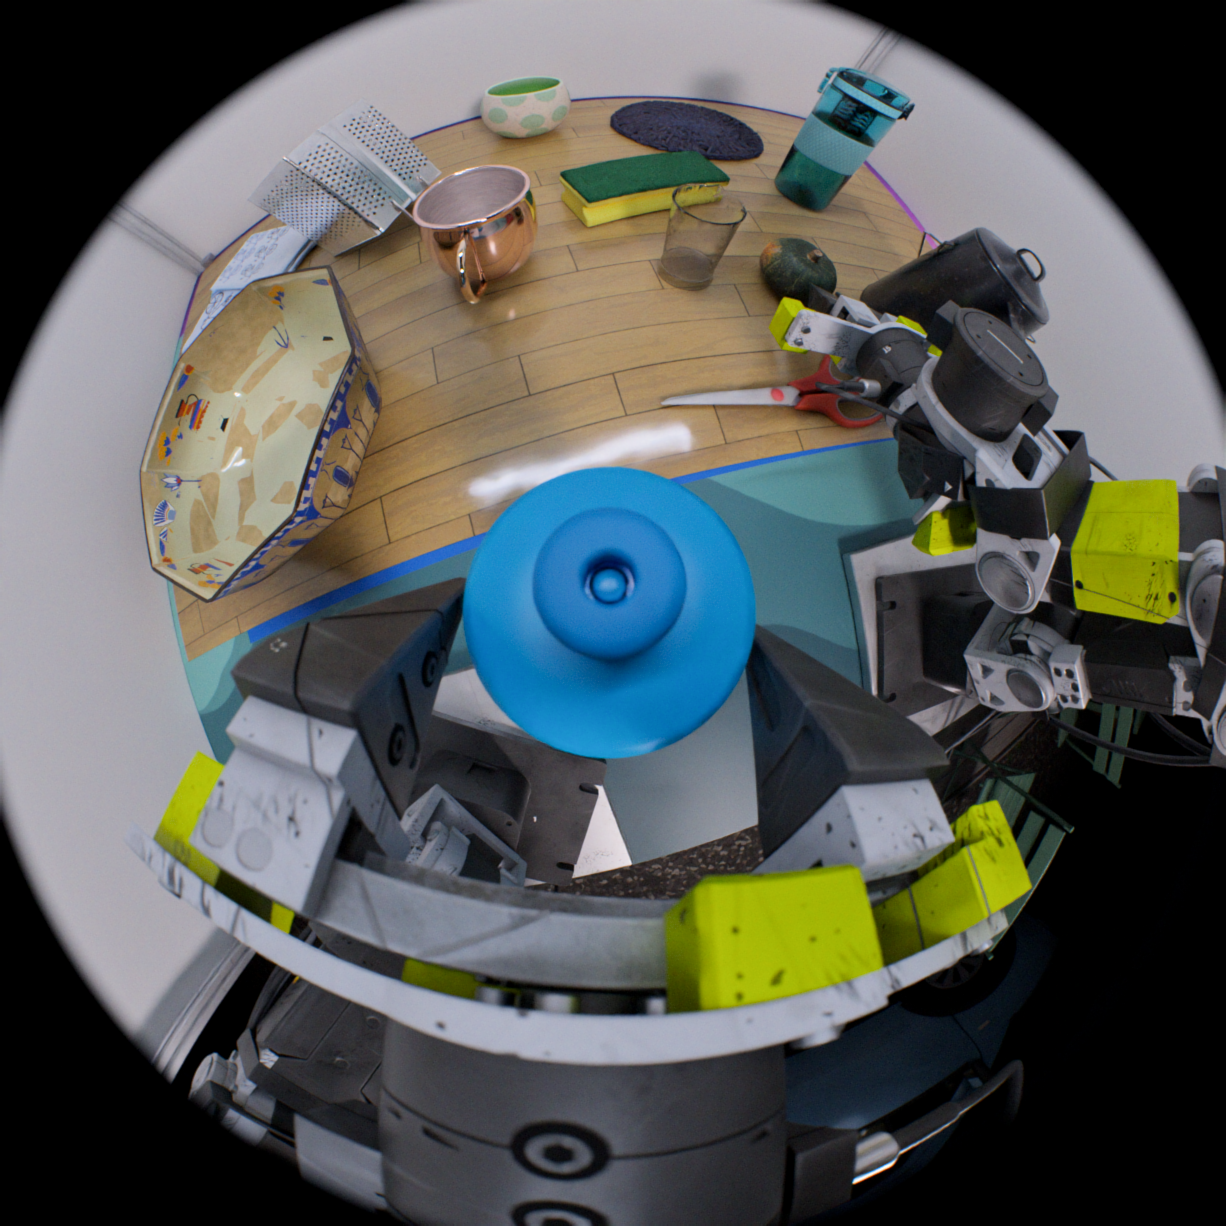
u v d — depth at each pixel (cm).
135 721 18.3
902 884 5.6
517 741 28.4
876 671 30.8
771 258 24.3
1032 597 14.3
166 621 26.0
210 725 28.8
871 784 5.6
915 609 29.5
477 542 29.1
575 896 5.3
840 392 18.5
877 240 27.5
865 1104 50.3
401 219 24.5
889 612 29.3
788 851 6.5
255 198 10.3
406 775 6.9
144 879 11.4
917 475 17.8
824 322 18.3
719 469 29.7
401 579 29.0
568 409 28.4
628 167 21.8
